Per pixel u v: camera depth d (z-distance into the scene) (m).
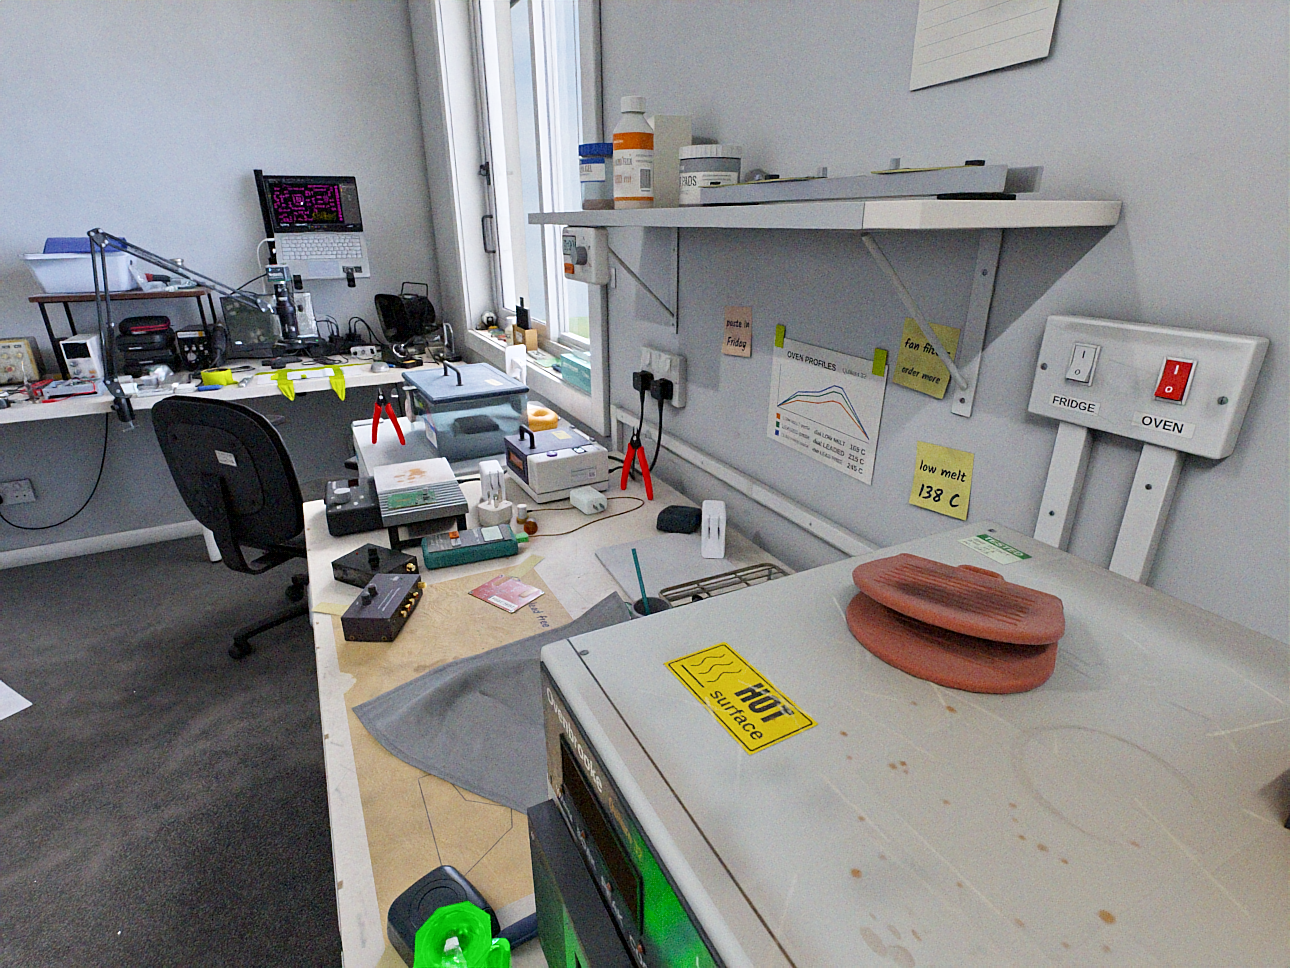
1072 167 0.554
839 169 0.780
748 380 1.013
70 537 2.677
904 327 0.735
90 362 2.291
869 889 0.236
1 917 1.296
